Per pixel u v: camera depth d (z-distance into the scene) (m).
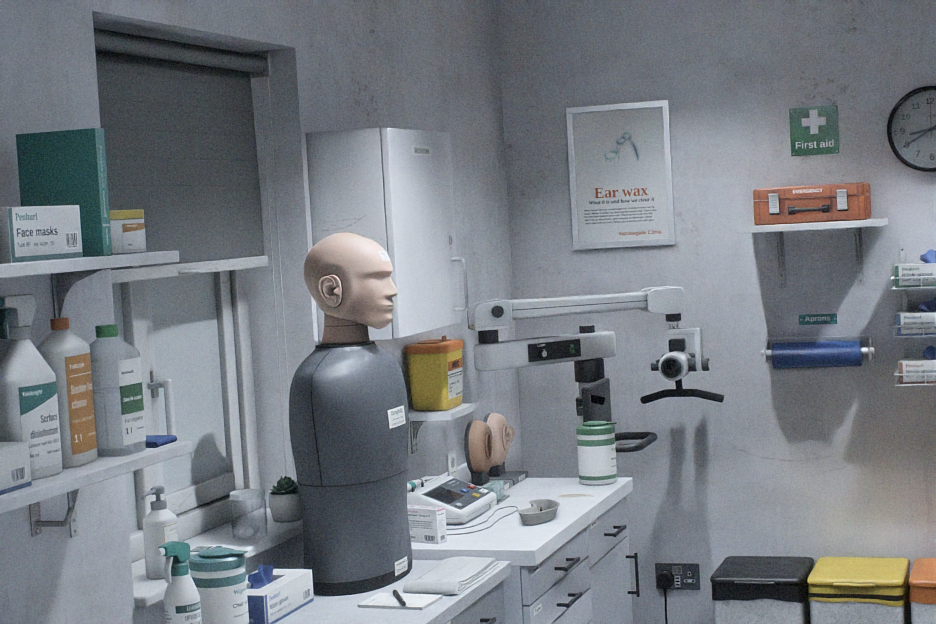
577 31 5.357
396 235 3.922
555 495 4.564
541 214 5.442
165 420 3.672
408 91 4.629
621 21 5.309
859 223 4.856
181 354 3.752
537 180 5.437
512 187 5.466
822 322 5.176
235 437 3.950
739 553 5.318
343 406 3.547
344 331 3.659
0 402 2.564
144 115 3.440
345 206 3.938
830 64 5.111
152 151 3.464
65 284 2.911
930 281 4.937
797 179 5.170
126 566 3.115
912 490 5.130
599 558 4.483
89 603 2.990
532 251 5.461
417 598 3.483
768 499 5.275
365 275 3.621
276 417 4.010
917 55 5.028
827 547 5.227
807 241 5.174
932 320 4.944
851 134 5.107
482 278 5.193
